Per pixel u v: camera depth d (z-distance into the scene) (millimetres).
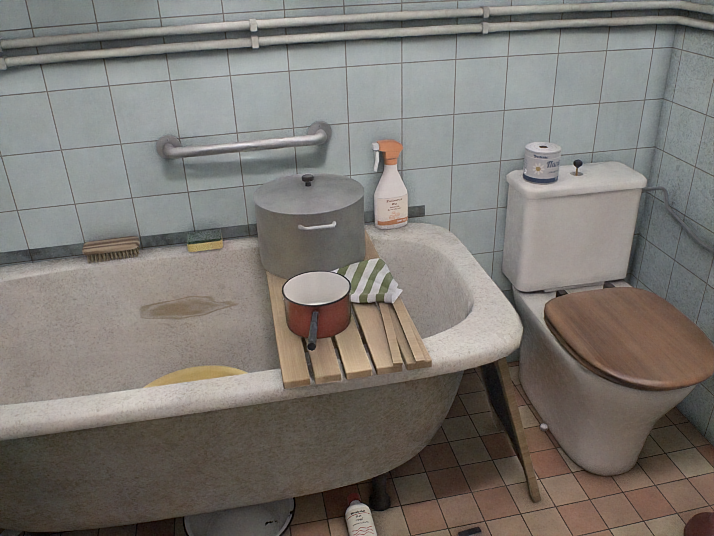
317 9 1552
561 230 1751
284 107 1649
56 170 1607
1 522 1363
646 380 1410
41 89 1511
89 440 1237
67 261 1692
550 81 1758
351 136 1721
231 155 1680
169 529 1625
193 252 1721
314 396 1295
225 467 1351
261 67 1591
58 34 1462
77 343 1747
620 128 1869
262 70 1595
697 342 1526
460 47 1665
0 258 1684
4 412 1147
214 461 1334
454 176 1837
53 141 1572
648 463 1766
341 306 1284
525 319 1832
